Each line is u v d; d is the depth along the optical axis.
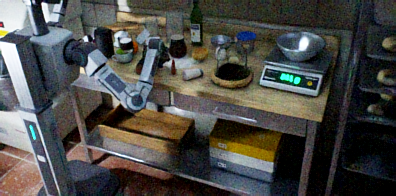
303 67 1.827
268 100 1.786
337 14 2.095
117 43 2.405
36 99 1.763
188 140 2.585
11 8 2.416
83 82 2.311
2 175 2.735
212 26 2.457
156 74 2.075
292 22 2.232
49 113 1.833
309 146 1.806
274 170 2.160
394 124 1.559
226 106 1.910
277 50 2.000
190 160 2.417
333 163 1.756
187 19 2.524
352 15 2.063
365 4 1.357
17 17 2.365
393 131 1.993
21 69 1.675
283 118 1.793
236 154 2.206
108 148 2.574
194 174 2.309
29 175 2.715
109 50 2.243
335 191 1.869
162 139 2.595
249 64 2.098
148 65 1.819
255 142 2.152
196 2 2.208
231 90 1.883
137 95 1.753
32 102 1.765
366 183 2.087
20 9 2.384
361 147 1.906
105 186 2.233
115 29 2.554
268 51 2.217
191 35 2.319
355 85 1.593
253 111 1.850
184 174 2.319
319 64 1.842
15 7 2.407
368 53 1.475
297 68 1.834
